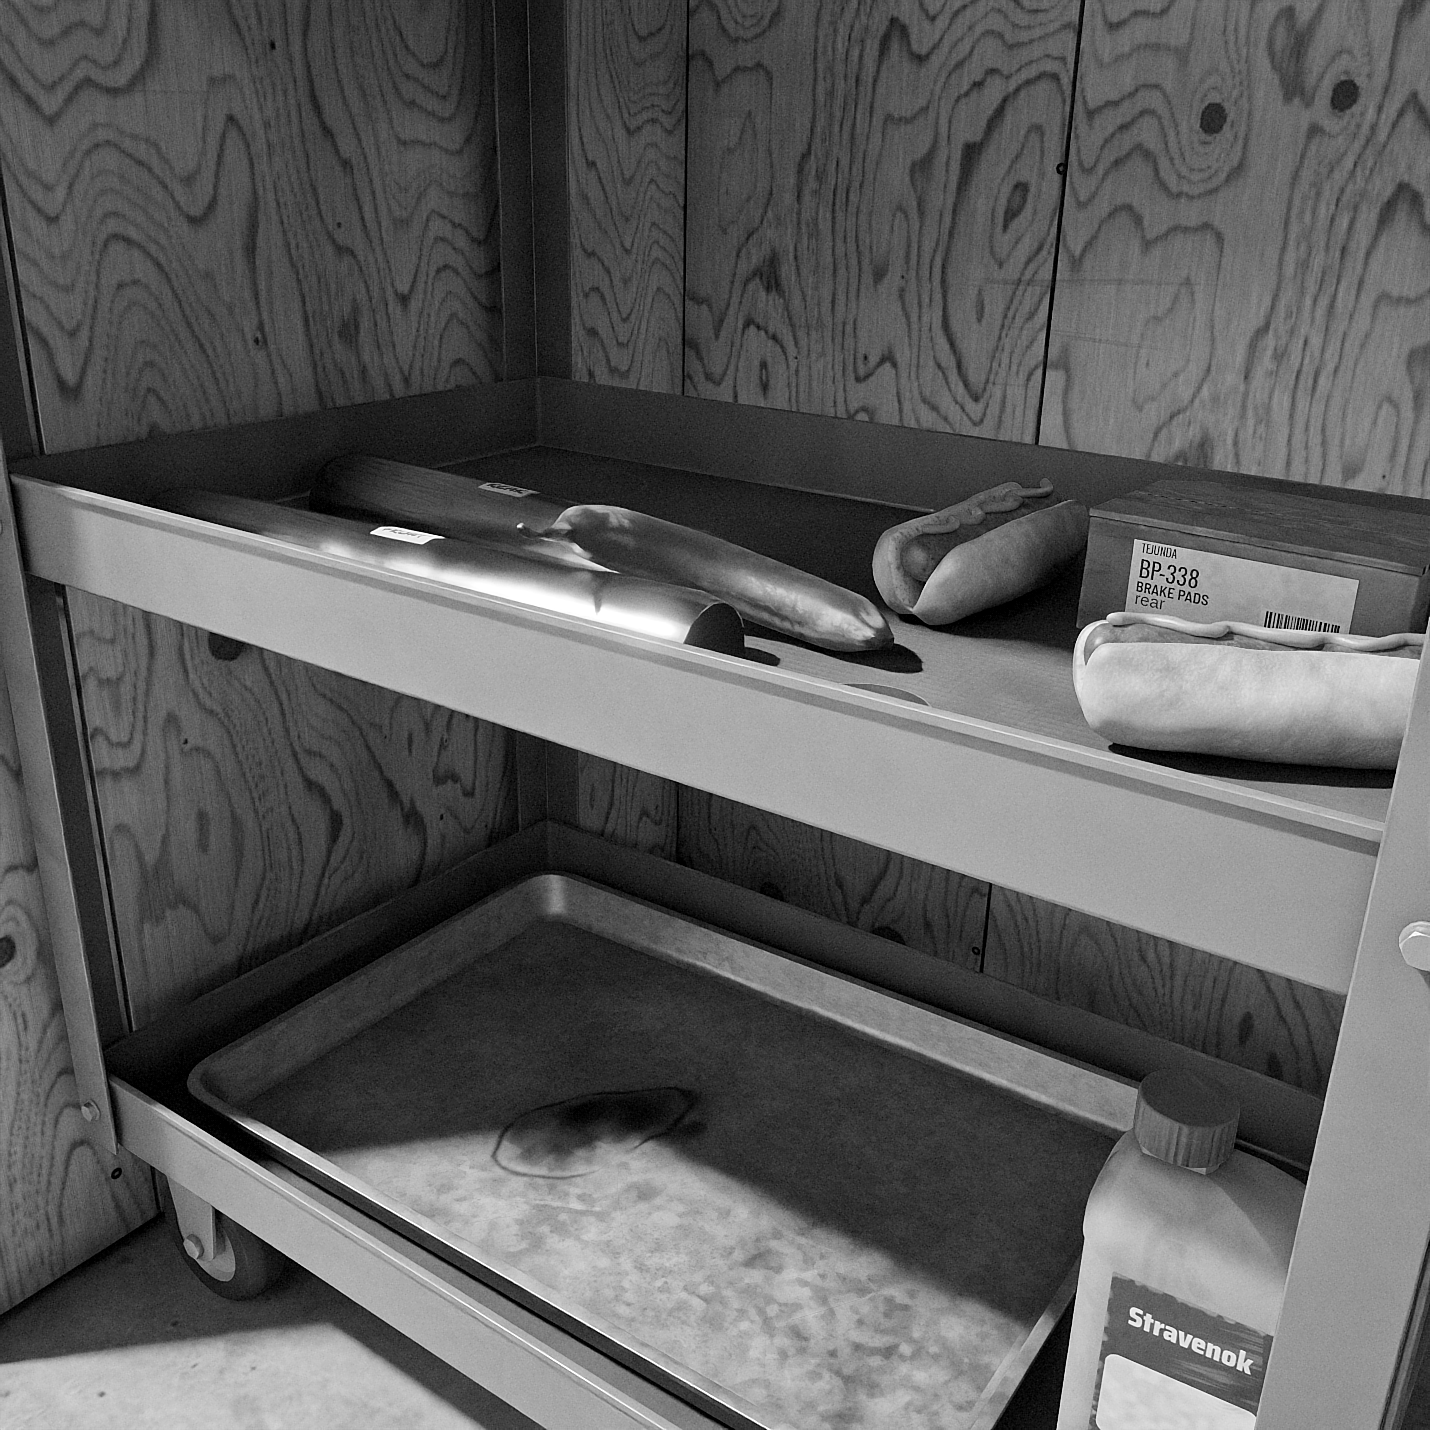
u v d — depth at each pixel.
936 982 1.016
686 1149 0.888
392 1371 0.891
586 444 1.062
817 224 1.150
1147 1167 0.578
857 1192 0.854
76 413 0.812
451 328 1.032
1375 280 0.927
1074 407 1.069
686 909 1.142
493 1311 0.765
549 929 1.133
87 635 0.850
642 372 1.223
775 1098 0.937
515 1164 0.872
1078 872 0.435
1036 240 1.049
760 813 1.366
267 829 0.999
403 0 0.931
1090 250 1.028
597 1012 1.026
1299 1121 0.883
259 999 0.986
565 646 0.535
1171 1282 0.572
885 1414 0.705
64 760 0.827
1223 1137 0.563
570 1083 0.948
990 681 0.620
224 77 0.839
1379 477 0.959
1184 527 0.645
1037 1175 0.872
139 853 0.916
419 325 1.006
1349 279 0.935
